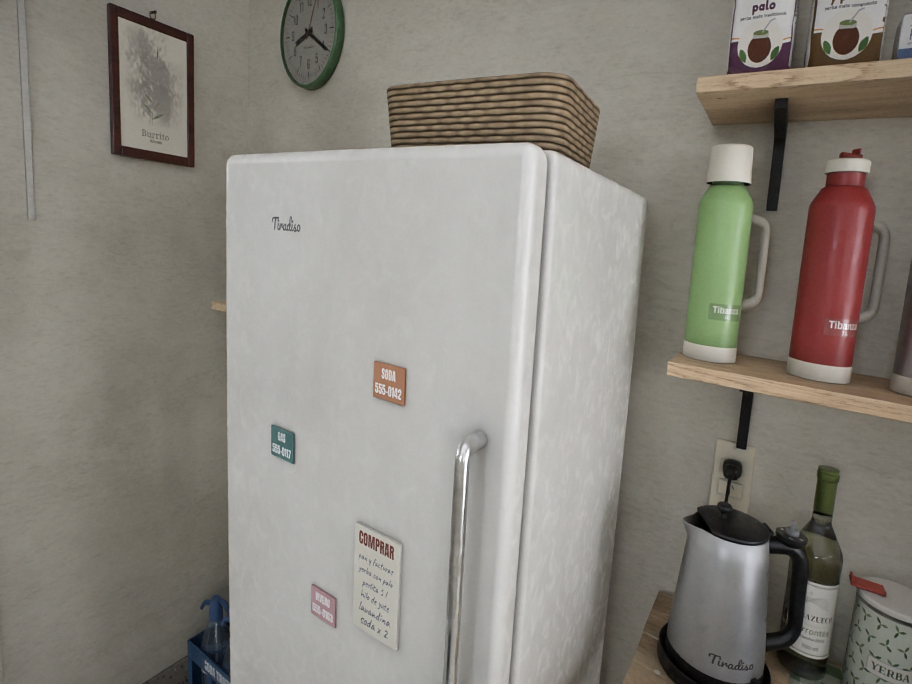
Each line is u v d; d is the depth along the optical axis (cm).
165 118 152.9
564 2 113.7
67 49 131.8
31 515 136.7
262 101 173.0
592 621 100.8
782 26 80.6
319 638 81.7
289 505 83.2
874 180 86.6
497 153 57.7
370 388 71.1
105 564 154.1
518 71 121.1
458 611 60.3
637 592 115.0
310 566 81.5
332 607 78.8
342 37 149.4
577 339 73.6
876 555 90.4
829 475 85.7
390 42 141.2
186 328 167.6
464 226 60.7
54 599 143.5
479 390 61.3
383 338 69.1
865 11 74.9
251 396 86.5
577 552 86.2
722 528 82.9
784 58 80.9
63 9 130.2
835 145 89.2
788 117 89.6
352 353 72.5
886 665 79.2
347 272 71.8
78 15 133.0
